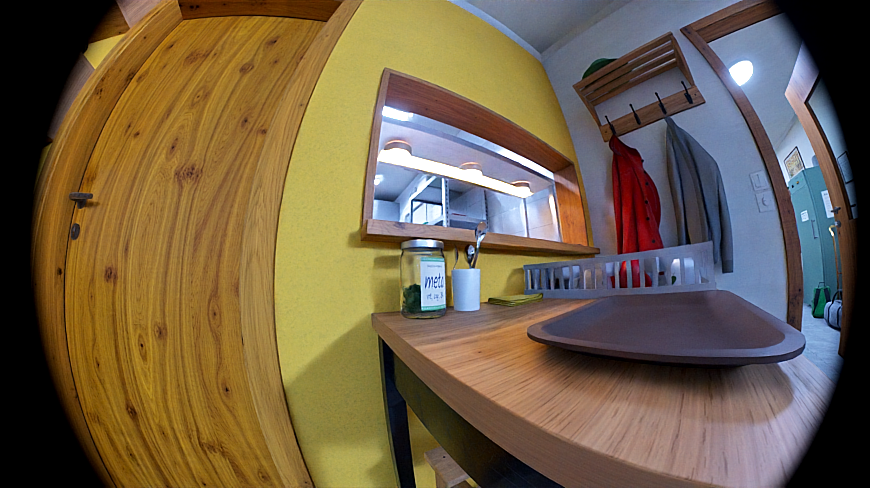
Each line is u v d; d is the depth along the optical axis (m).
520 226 1.545
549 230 1.316
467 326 0.282
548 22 0.886
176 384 0.196
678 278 0.263
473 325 0.286
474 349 0.186
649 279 0.319
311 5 0.401
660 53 0.419
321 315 0.362
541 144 0.871
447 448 0.166
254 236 0.300
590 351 0.107
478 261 0.575
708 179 0.417
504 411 0.088
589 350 0.108
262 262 0.304
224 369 0.293
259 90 0.391
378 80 0.487
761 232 0.241
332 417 0.328
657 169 0.688
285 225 0.347
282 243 0.341
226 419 0.254
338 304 0.383
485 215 1.838
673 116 0.549
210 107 0.304
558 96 1.177
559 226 1.150
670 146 0.560
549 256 0.762
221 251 0.337
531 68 1.083
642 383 0.074
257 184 0.308
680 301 0.191
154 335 0.188
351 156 0.432
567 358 0.138
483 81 0.738
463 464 0.140
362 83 0.461
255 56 0.367
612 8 0.578
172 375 0.196
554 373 0.118
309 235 0.370
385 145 0.792
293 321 0.332
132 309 0.153
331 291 0.380
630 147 0.754
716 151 0.393
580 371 0.112
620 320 0.199
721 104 0.299
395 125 0.675
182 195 0.275
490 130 0.798
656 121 0.639
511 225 1.627
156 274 0.218
